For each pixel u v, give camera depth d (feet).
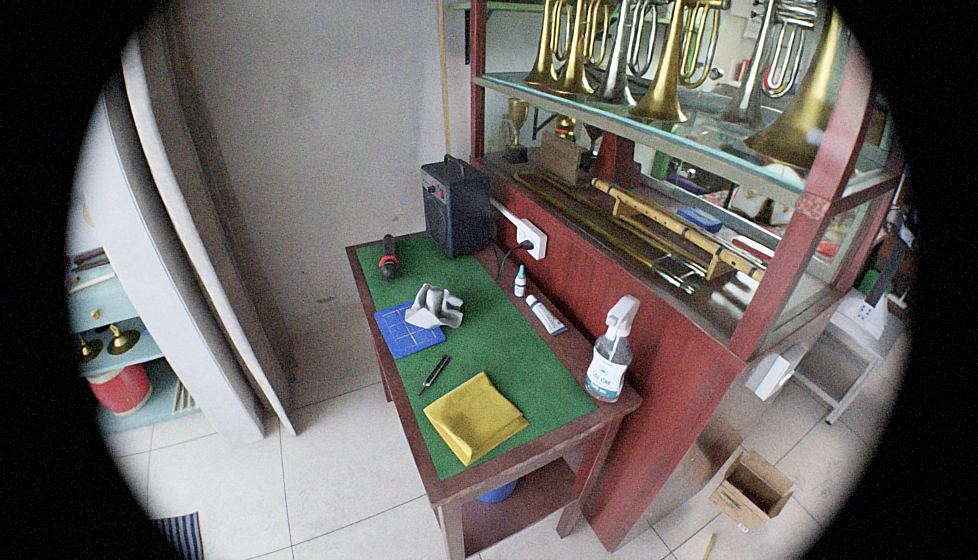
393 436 5.070
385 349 2.880
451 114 5.801
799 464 4.635
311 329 6.656
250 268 4.783
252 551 3.673
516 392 2.583
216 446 4.717
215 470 4.430
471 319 3.189
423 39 5.041
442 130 5.872
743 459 4.316
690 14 2.185
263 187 5.089
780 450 4.849
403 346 2.896
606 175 3.786
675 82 2.345
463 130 6.030
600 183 3.366
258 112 4.581
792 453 4.791
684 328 2.234
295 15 4.204
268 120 4.687
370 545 3.891
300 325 6.508
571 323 3.422
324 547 3.825
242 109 4.472
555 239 3.335
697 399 2.263
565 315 3.484
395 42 4.902
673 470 2.588
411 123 5.595
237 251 4.297
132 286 3.148
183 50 3.263
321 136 5.110
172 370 5.434
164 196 2.924
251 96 4.446
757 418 3.286
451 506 2.192
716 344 2.042
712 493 4.359
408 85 5.286
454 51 5.316
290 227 5.564
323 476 4.530
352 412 5.356
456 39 5.236
